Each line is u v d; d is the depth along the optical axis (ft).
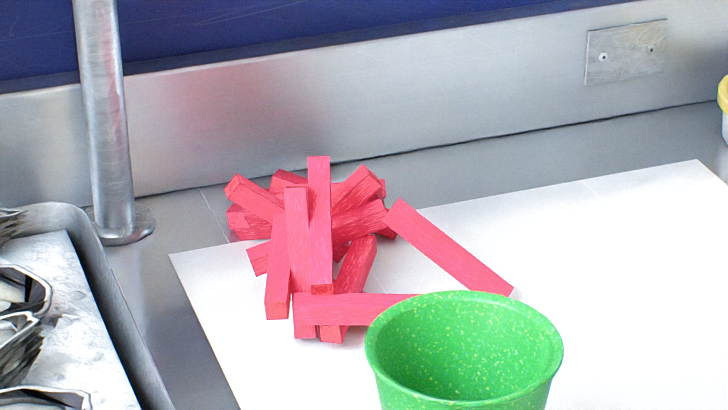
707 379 2.706
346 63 3.298
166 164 3.267
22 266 2.894
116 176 3.085
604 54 3.488
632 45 3.508
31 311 2.531
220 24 3.250
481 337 2.325
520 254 3.071
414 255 3.071
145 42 3.213
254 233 3.096
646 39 3.513
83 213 3.005
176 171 3.282
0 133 3.111
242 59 3.218
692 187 3.302
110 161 3.065
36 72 3.165
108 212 3.120
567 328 2.846
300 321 2.736
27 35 3.122
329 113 3.340
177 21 3.215
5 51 3.122
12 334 2.520
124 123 3.054
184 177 3.295
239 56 3.227
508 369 2.319
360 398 2.666
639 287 2.964
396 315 2.274
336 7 3.321
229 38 3.272
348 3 3.326
